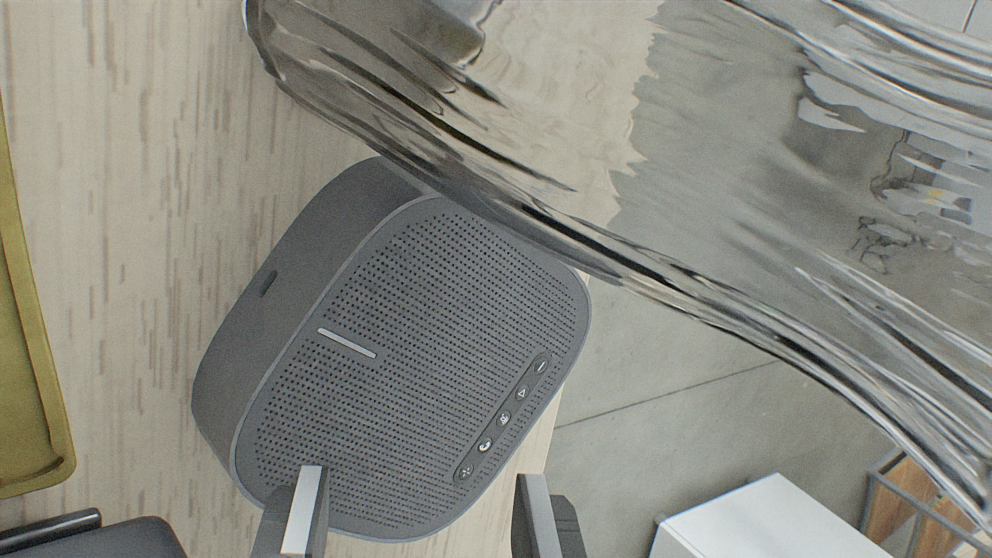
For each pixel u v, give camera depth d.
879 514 3.420
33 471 0.248
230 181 0.258
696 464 2.526
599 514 2.333
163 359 0.270
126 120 0.233
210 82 0.242
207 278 0.267
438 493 0.324
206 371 0.274
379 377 0.282
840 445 3.076
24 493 0.247
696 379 2.327
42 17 0.211
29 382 0.236
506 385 0.320
